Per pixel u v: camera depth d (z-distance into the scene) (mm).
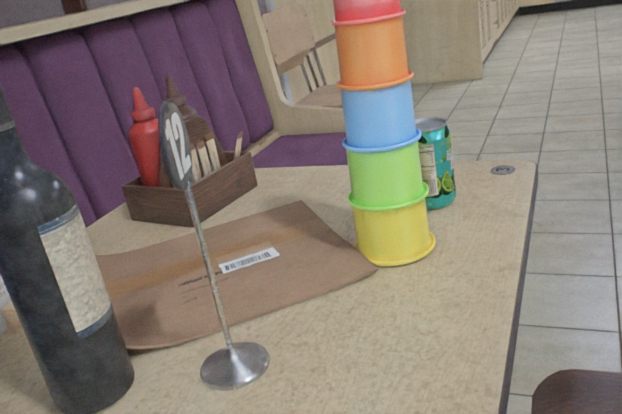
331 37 3485
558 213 2397
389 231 695
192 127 979
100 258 848
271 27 2479
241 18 2336
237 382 551
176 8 1985
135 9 1713
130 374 577
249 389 548
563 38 5609
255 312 660
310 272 722
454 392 500
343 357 568
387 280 683
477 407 480
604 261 2021
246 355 576
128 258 848
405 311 620
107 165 1621
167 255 836
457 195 867
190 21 2019
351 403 509
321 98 2616
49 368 532
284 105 2423
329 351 580
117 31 1712
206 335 642
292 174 1074
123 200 1656
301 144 2252
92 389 542
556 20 6587
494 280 646
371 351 569
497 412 472
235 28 2266
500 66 4980
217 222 927
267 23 2448
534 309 1842
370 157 669
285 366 570
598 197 2467
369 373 540
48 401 583
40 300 503
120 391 562
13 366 650
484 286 638
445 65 4757
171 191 913
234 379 554
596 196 2478
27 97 1418
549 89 4086
